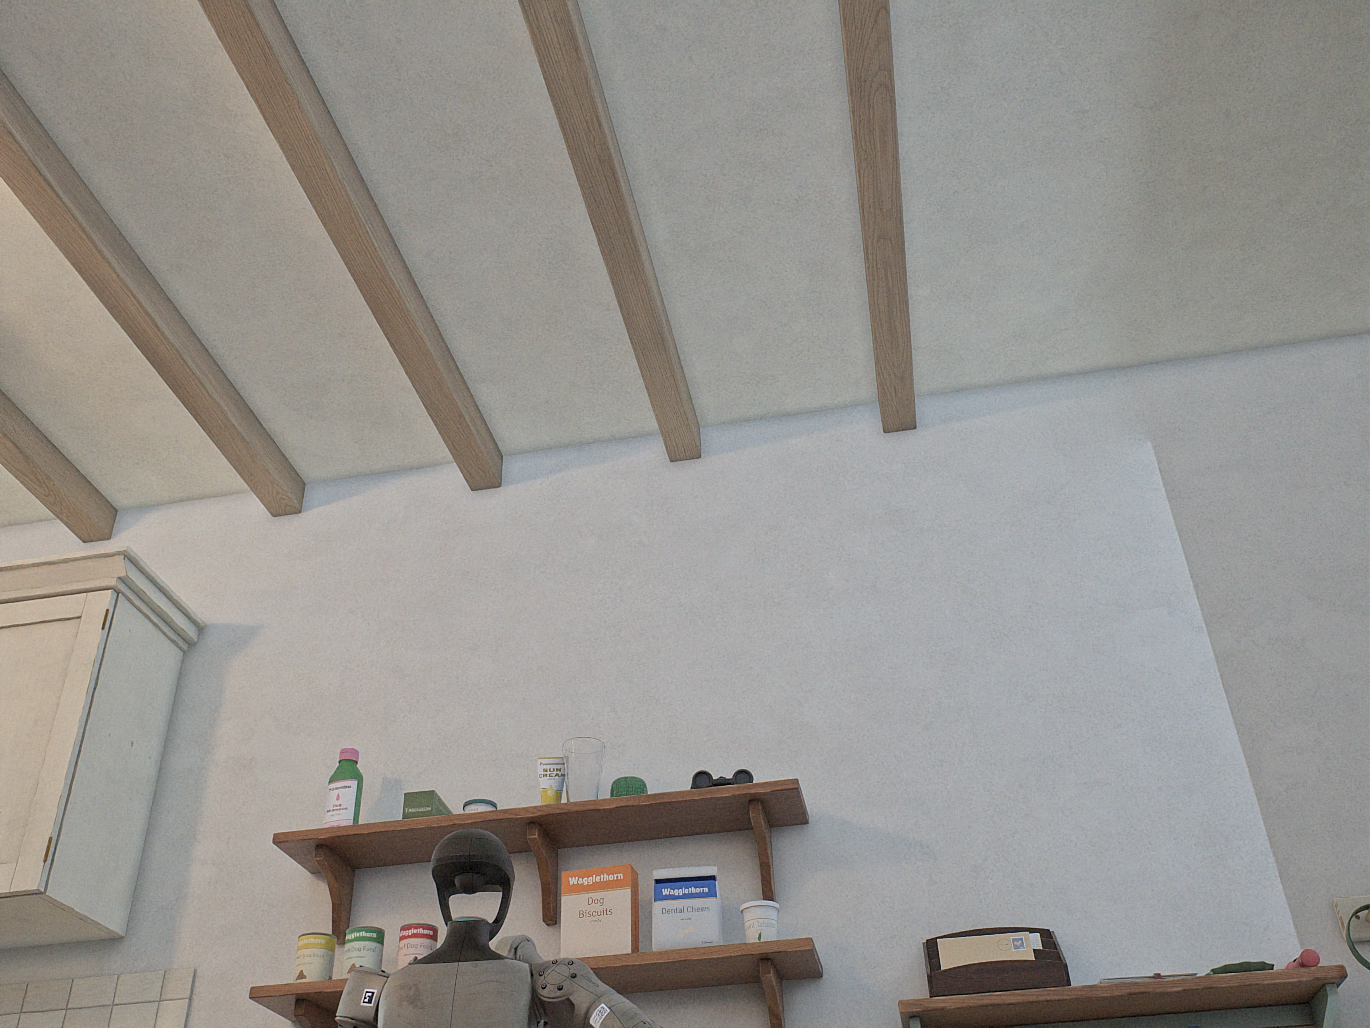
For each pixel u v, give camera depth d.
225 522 3.350
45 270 2.725
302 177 2.418
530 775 2.795
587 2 2.250
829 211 2.662
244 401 3.085
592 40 2.313
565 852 2.684
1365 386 2.947
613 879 2.512
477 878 1.852
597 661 2.920
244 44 2.182
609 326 2.922
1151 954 2.368
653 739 2.788
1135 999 2.202
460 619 3.051
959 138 2.519
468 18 2.268
